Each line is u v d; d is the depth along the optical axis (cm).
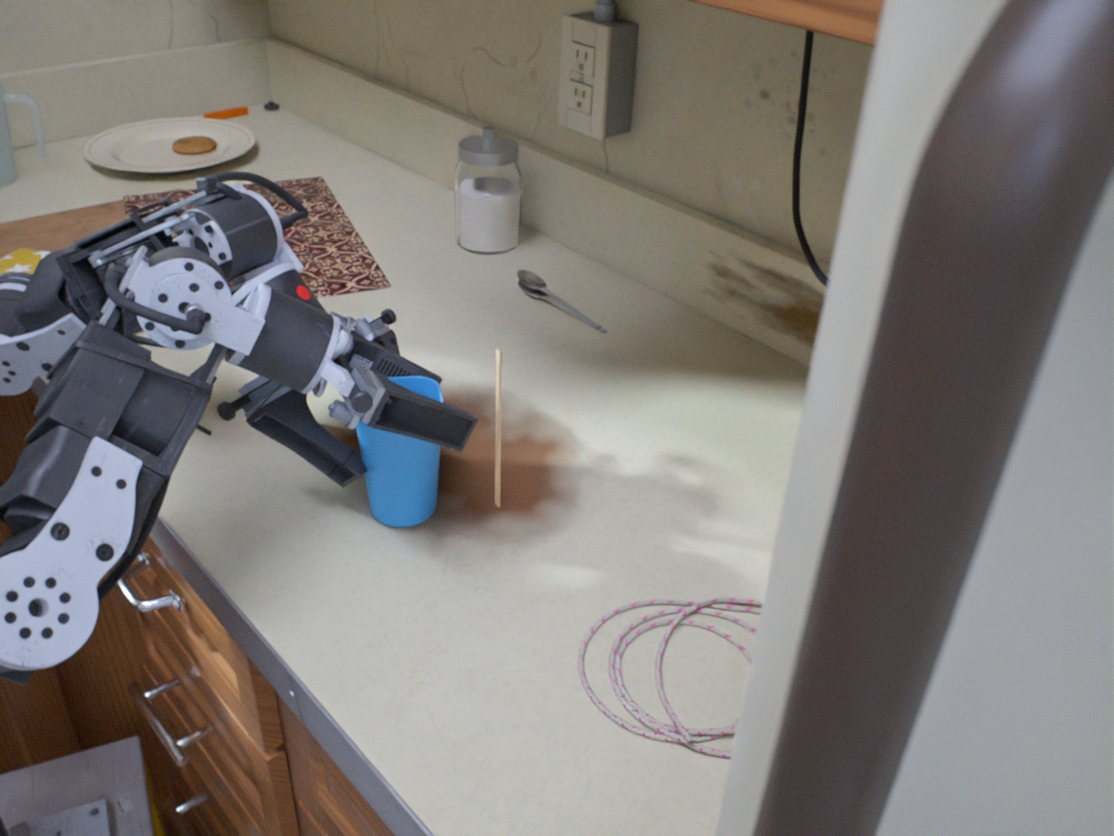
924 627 13.3
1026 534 15.2
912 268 11.1
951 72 13.6
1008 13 10.6
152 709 97.4
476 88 126.4
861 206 15.6
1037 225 10.2
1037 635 15.6
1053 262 10.5
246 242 71.6
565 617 68.5
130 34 147.2
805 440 18.1
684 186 105.7
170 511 76.2
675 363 98.1
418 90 136.0
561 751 59.2
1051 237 10.3
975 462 11.8
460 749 59.1
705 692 63.5
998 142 10.1
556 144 118.6
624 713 61.8
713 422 89.6
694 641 67.1
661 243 108.1
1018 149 10.0
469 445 85.1
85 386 55.4
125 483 54.5
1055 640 15.4
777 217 97.9
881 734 14.4
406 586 70.4
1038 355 11.2
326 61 149.1
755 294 100.6
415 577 71.2
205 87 156.0
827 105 89.5
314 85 152.3
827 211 93.3
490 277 112.5
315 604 68.6
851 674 14.0
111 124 149.0
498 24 119.1
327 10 146.4
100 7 142.9
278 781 86.9
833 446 17.5
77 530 52.2
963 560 12.8
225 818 108.1
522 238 121.9
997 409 11.4
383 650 65.3
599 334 102.4
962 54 13.4
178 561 75.3
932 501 12.2
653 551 74.6
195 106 156.3
